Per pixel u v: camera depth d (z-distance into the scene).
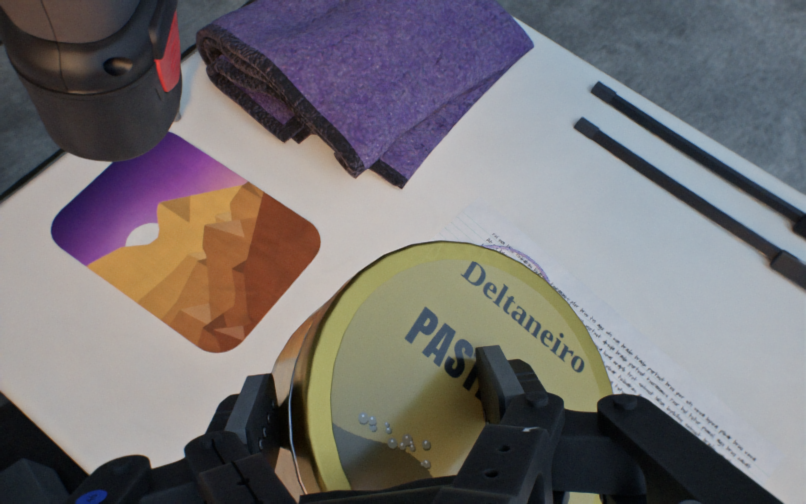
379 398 0.191
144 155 0.649
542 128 0.687
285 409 0.199
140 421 0.550
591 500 0.210
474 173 0.662
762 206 0.661
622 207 0.654
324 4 0.655
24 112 1.543
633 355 0.592
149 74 0.249
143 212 0.625
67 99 0.239
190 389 0.562
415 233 0.631
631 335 0.600
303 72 0.596
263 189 0.643
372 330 0.197
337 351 0.191
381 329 0.198
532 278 0.229
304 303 0.598
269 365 0.573
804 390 0.587
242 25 0.632
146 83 0.250
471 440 0.199
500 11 0.690
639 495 0.155
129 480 0.147
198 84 0.689
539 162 0.670
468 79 0.667
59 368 0.564
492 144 0.676
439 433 0.196
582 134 0.686
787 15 1.774
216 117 0.674
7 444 1.039
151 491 0.151
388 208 0.641
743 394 0.583
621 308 0.610
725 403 0.579
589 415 0.163
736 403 0.580
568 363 0.224
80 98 0.239
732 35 1.740
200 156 0.652
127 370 0.566
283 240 0.620
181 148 0.655
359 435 0.185
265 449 0.180
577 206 0.652
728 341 0.602
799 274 0.618
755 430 0.571
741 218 0.655
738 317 0.612
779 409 0.579
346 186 0.649
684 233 0.645
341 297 0.197
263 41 0.610
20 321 0.579
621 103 0.693
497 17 0.685
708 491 0.122
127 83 0.242
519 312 0.222
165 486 0.153
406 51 0.637
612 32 1.726
